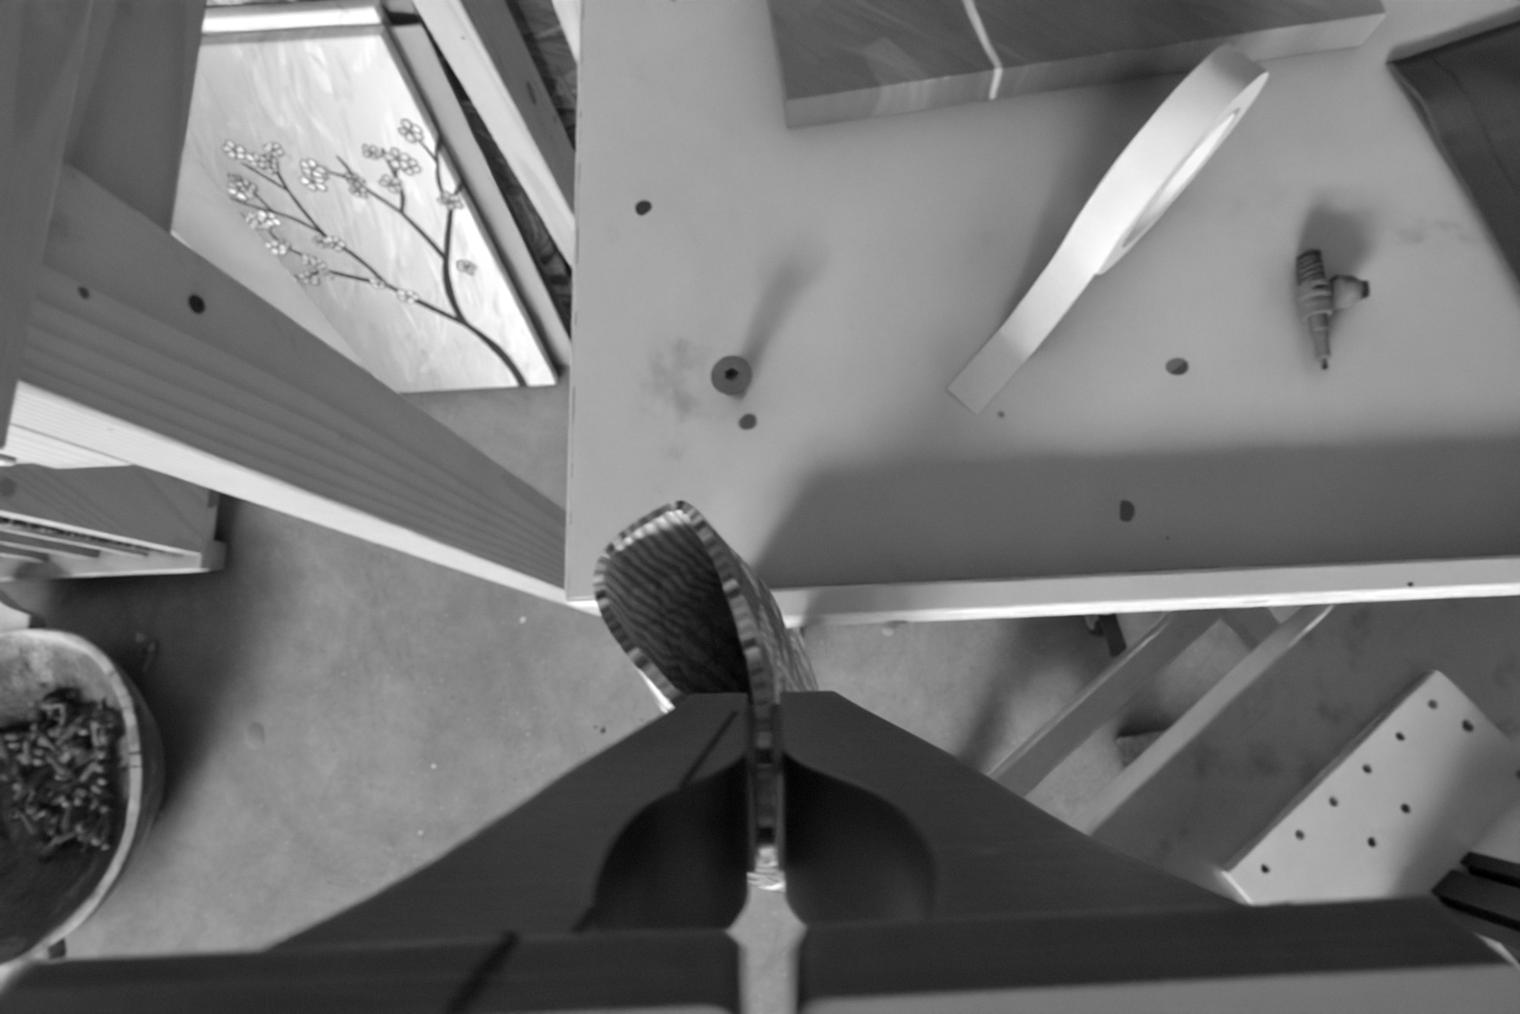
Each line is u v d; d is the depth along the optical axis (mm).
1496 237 311
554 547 783
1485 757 549
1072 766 1012
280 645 1075
